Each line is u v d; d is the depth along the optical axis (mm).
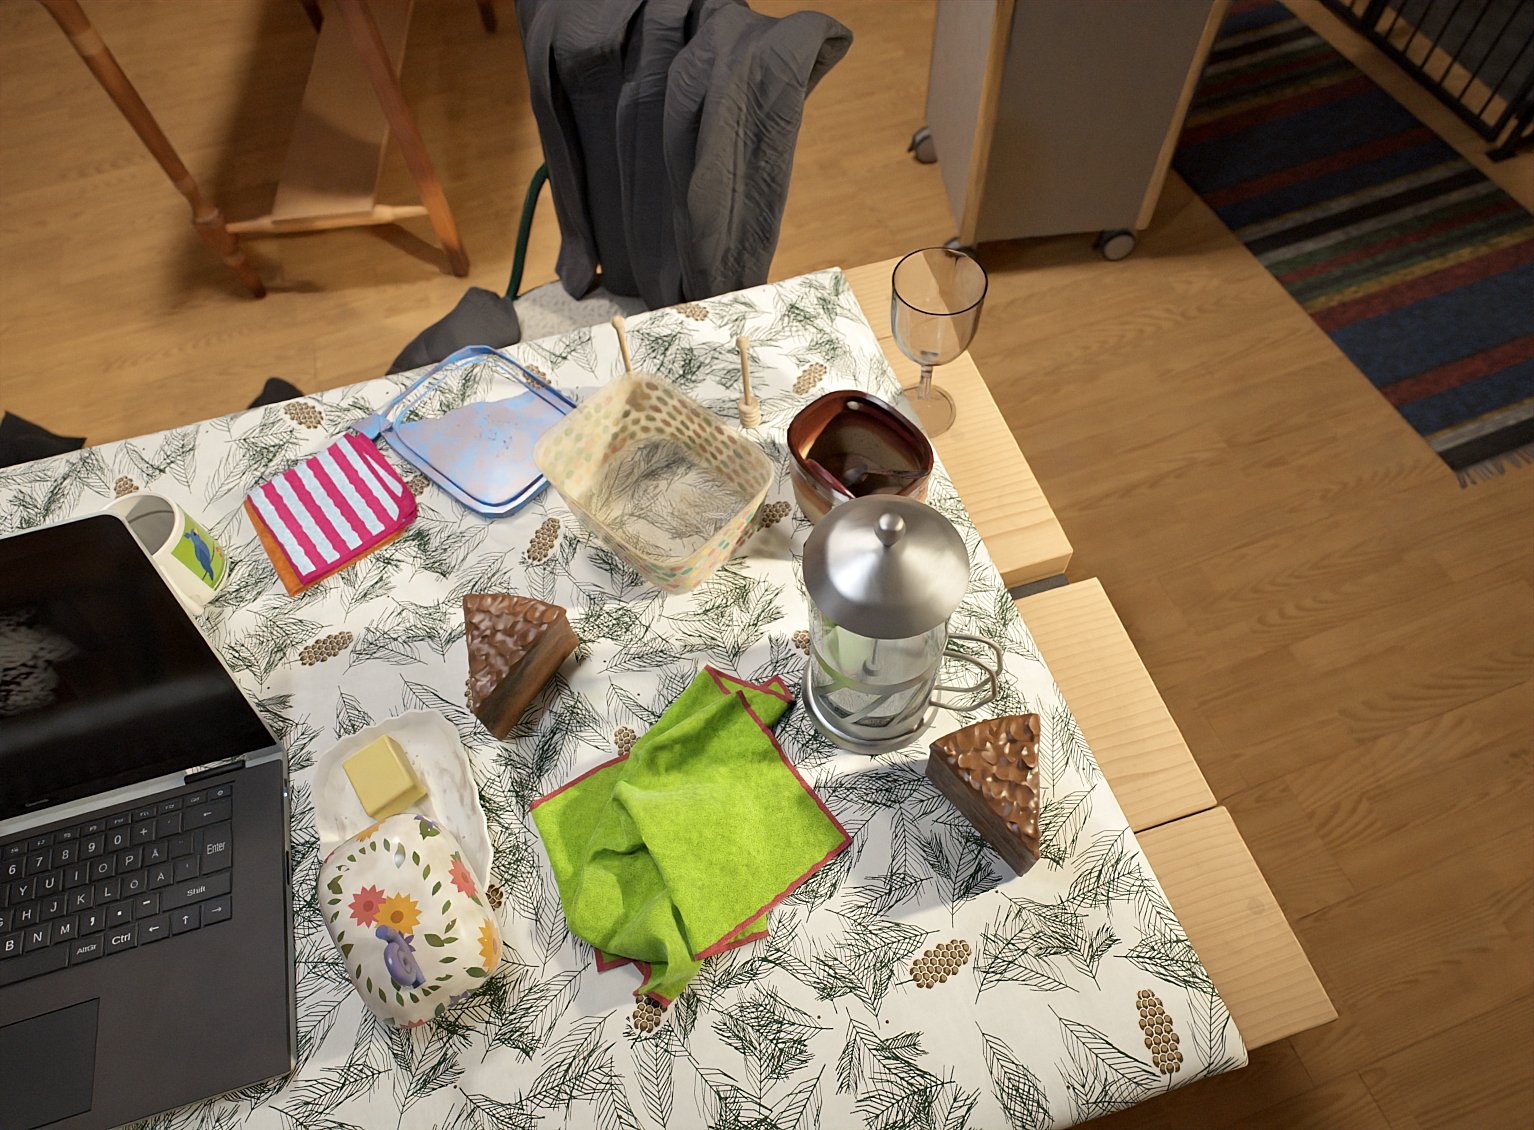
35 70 2557
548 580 826
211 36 2612
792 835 704
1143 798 713
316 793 717
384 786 703
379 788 703
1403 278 1989
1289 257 2032
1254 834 1432
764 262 1127
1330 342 1915
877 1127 606
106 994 652
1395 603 1617
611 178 1218
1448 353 1883
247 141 2372
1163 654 1586
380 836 640
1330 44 2402
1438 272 1994
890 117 2327
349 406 927
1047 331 1956
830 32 970
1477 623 1593
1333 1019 634
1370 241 2047
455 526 857
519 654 717
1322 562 1662
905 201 2171
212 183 2294
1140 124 1762
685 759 726
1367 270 2004
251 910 677
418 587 826
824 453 860
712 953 659
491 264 2116
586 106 1152
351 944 615
